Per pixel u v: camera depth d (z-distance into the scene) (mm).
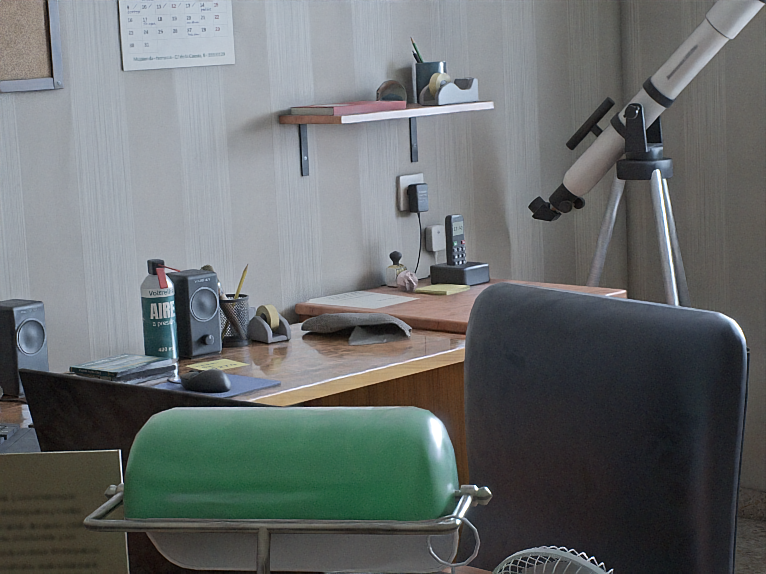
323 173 3974
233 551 1258
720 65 4531
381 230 4122
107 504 1185
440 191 4261
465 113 4307
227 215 3777
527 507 2047
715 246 4619
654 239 4754
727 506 1847
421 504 1125
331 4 3956
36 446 2692
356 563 1235
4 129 3358
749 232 4540
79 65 3473
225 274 3784
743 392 1841
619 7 4726
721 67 4530
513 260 4478
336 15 3970
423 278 4145
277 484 1139
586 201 4679
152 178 3623
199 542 1266
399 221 4164
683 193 4667
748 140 4503
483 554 2107
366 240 4088
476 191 4356
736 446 1844
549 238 4577
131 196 3588
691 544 1847
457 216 4071
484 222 4386
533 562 2029
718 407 1821
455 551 1202
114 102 3541
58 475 1396
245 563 1251
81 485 1396
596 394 1921
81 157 3491
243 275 3564
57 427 1766
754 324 4568
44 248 3443
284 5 3854
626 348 1889
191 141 3691
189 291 3377
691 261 4679
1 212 3366
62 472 1396
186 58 3661
